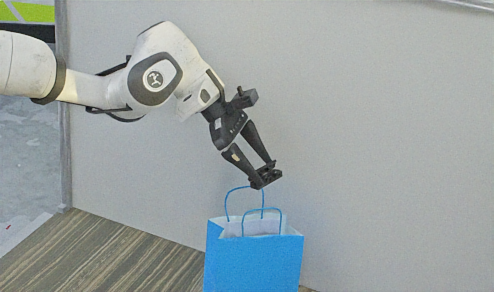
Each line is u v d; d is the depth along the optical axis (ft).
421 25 4.909
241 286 5.583
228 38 5.499
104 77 5.215
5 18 12.864
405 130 5.251
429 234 5.509
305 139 5.591
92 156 6.476
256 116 5.675
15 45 4.523
